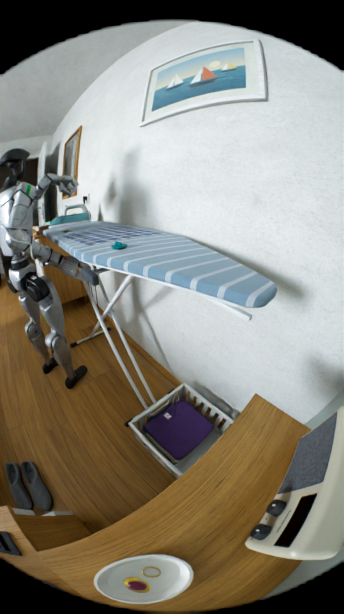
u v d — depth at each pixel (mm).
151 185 686
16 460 508
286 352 538
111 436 793
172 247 466
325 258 359
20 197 386
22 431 664
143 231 661
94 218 1175
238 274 340
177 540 99
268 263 490
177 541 97
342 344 384
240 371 716
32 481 415
